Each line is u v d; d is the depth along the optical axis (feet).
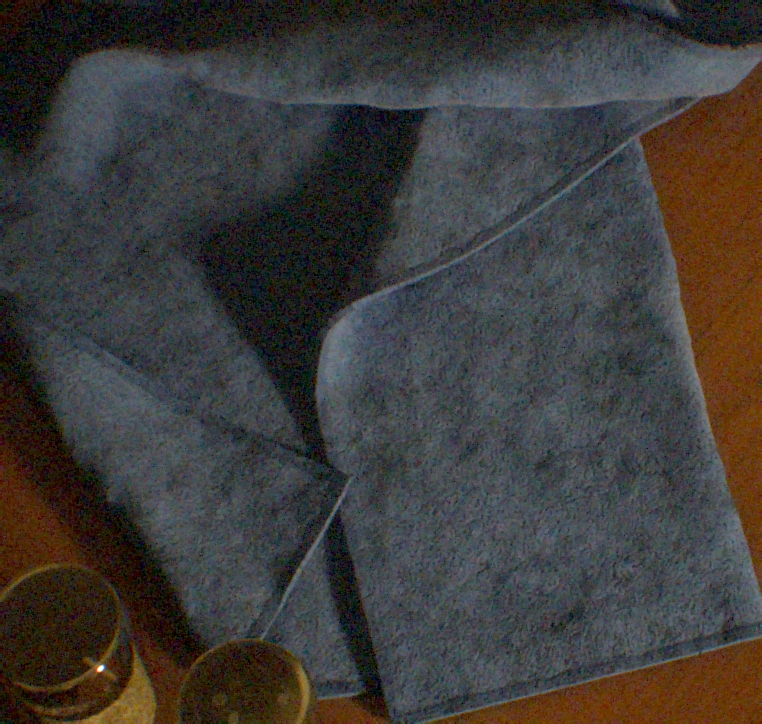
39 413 2.280
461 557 2.206
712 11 2.506
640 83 2.386
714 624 2.181
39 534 2.222
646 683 2.171
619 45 2.378
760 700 2.166
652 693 2.166
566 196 2.394
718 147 2.446
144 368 2.297
